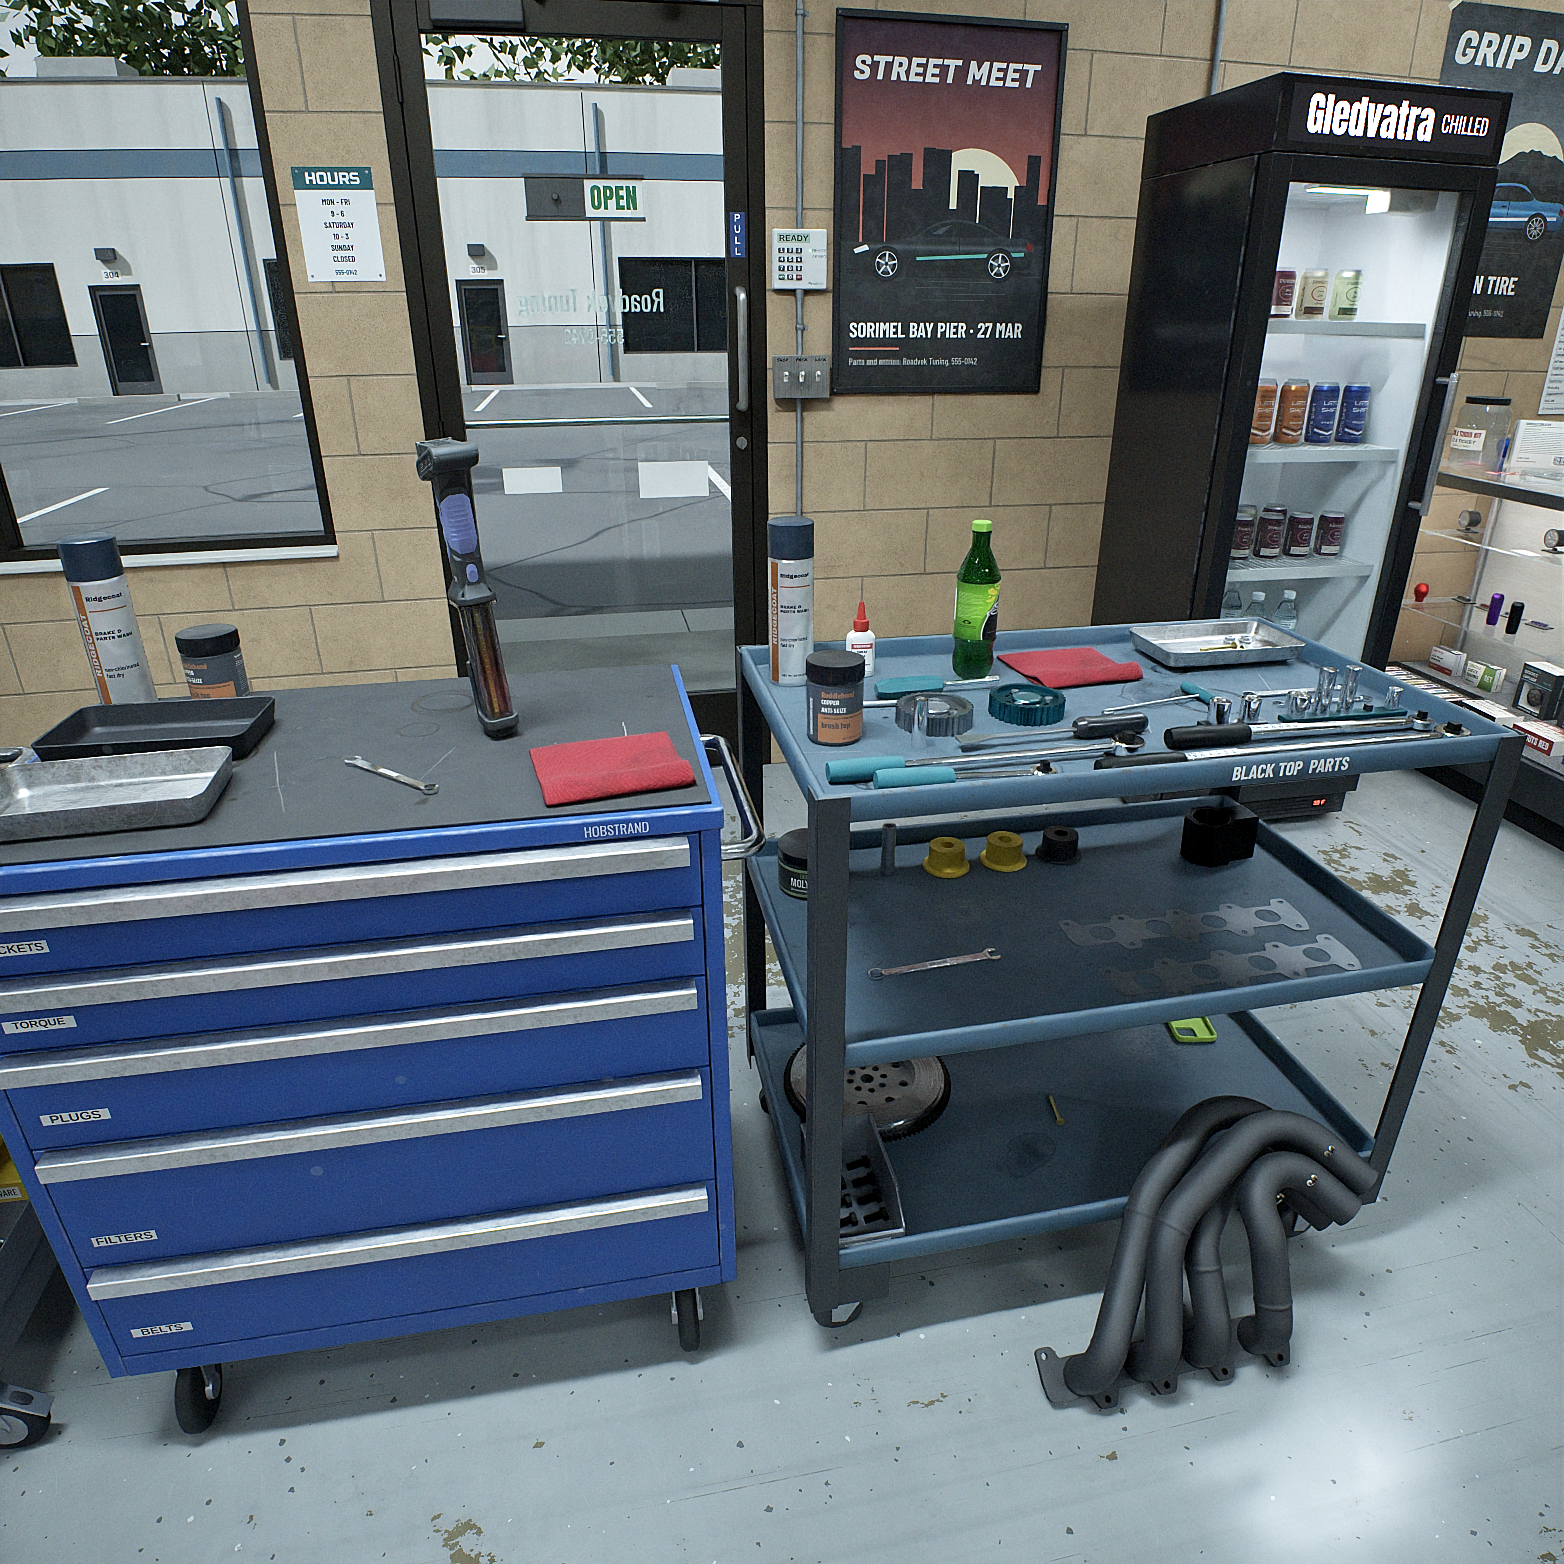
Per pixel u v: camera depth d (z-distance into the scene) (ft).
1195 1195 4.452
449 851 3.410
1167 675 5.027
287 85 7.778
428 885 3.366
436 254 8.474
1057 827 5.639
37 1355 4.671
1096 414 10.198
